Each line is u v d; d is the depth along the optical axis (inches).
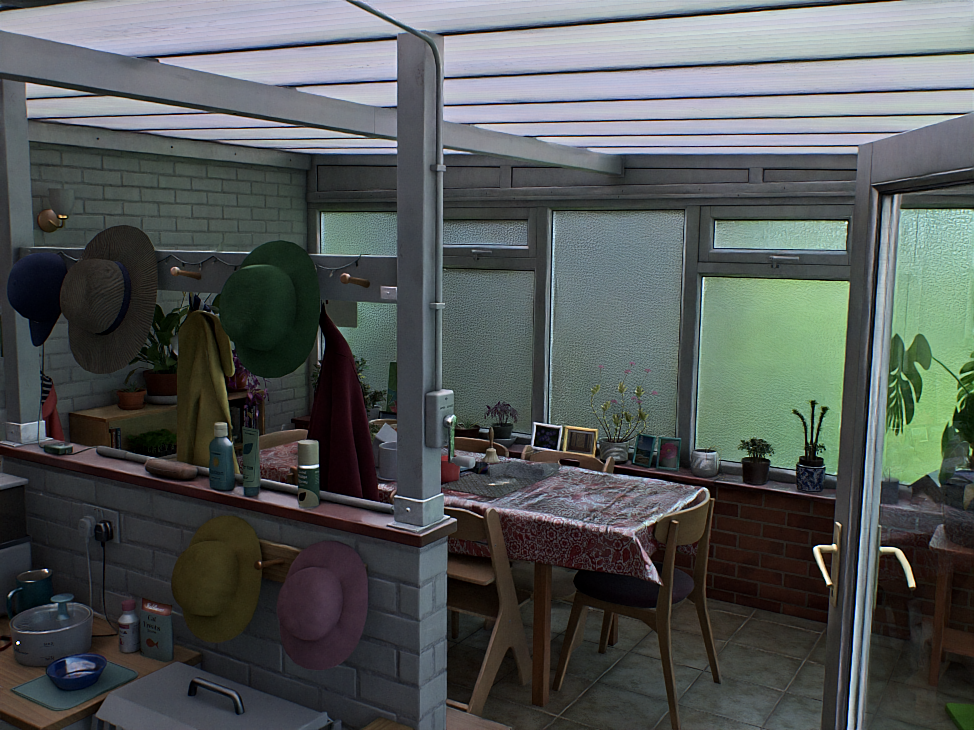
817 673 152.78
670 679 134.69
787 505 174.54
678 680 149.74
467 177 210.29
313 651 78.85
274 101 106.88
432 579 79.81
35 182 173.42
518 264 205.26
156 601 96.15
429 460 78.10
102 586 100.79
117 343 92.89
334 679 84.12
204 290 89.87
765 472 176.83
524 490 150.11
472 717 102.09
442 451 176.96
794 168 172.87
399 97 74.70
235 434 210.05
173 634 91.28
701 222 183.16
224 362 97.29
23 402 106.76
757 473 176.53
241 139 194.75
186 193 203.08
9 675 87.57
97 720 81.03
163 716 78.56
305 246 236.22
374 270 78.89
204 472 94.02
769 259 176.77
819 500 169.93
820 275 172.36
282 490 88.69
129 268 93.36
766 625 171.73
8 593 100.31
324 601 77.11
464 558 145.12
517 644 143.81
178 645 94.46
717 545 182.54
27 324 106.41
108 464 98.66
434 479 78.96
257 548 85.52
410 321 76.46
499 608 139.15
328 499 85.69
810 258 173.17
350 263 79.89
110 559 99.49
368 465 90.29
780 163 173.94
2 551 99.44
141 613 91.76
